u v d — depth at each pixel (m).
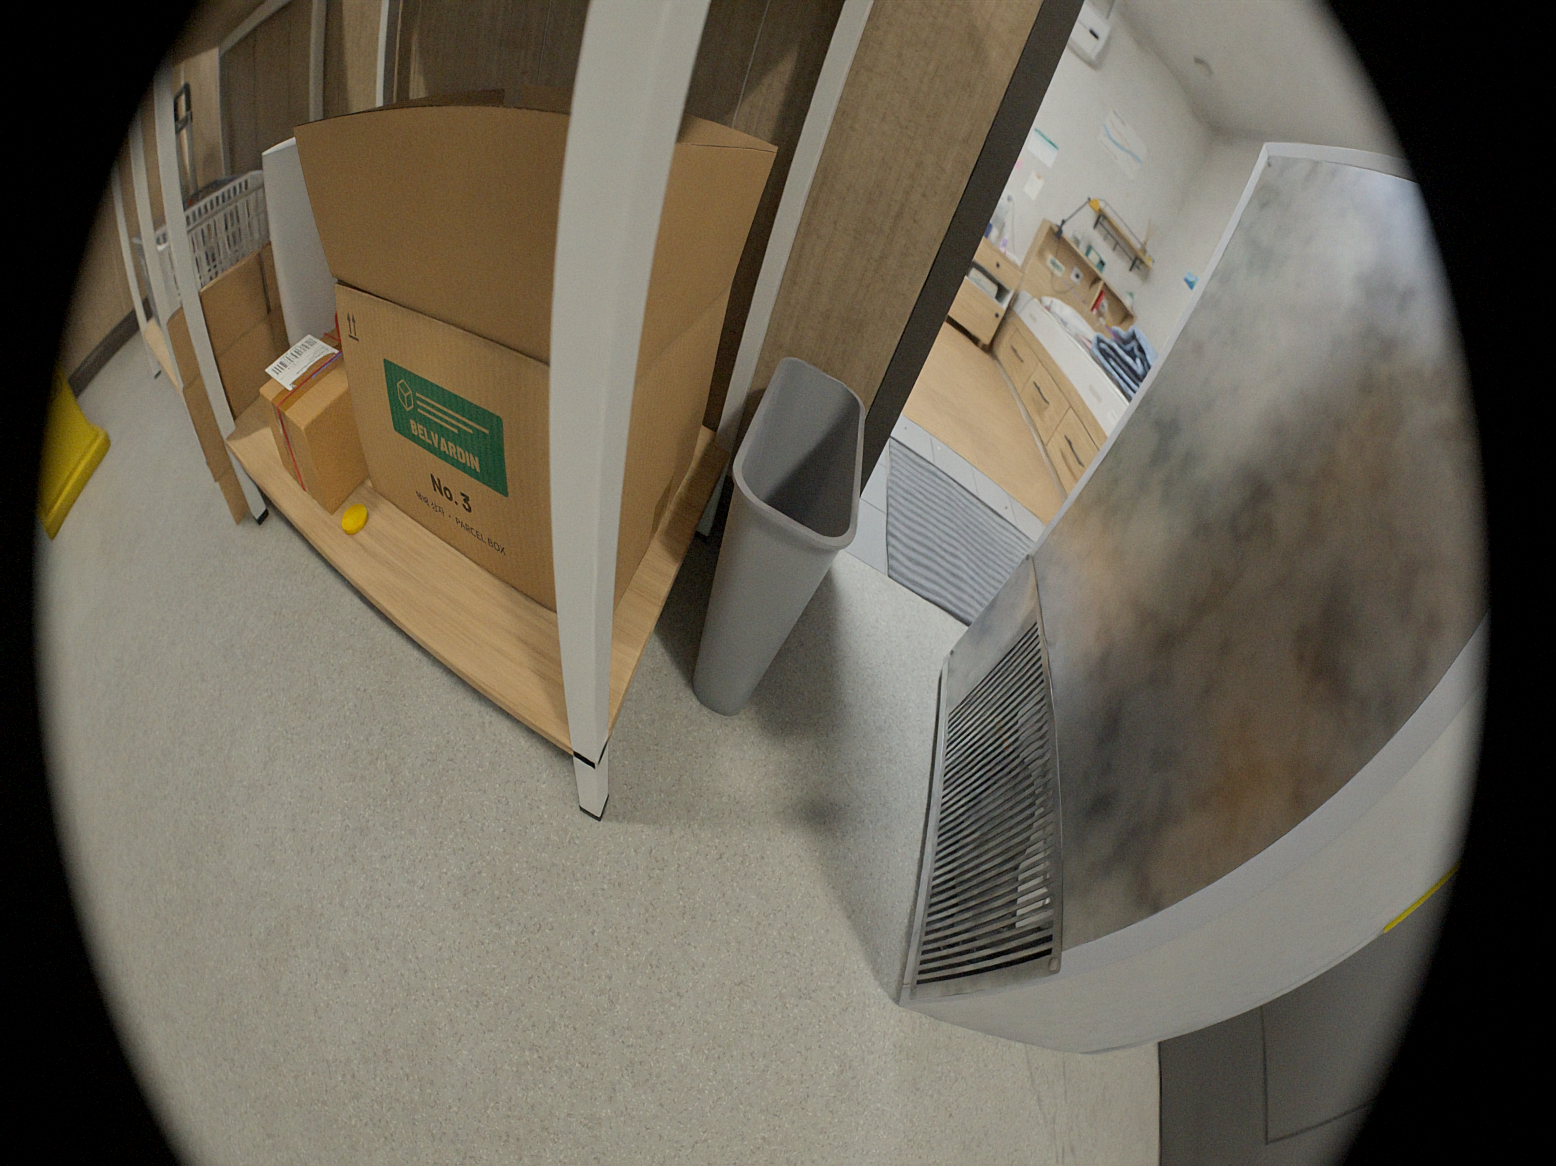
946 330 2.370
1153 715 0.249
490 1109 0.231
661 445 0.349
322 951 0.218
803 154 0.350
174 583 0.235
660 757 0.494
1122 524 0.362
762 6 0.281
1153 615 0.282
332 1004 0.199
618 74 0.072
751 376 0.522
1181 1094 0.313
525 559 0.332
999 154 0.314
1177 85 1.070
